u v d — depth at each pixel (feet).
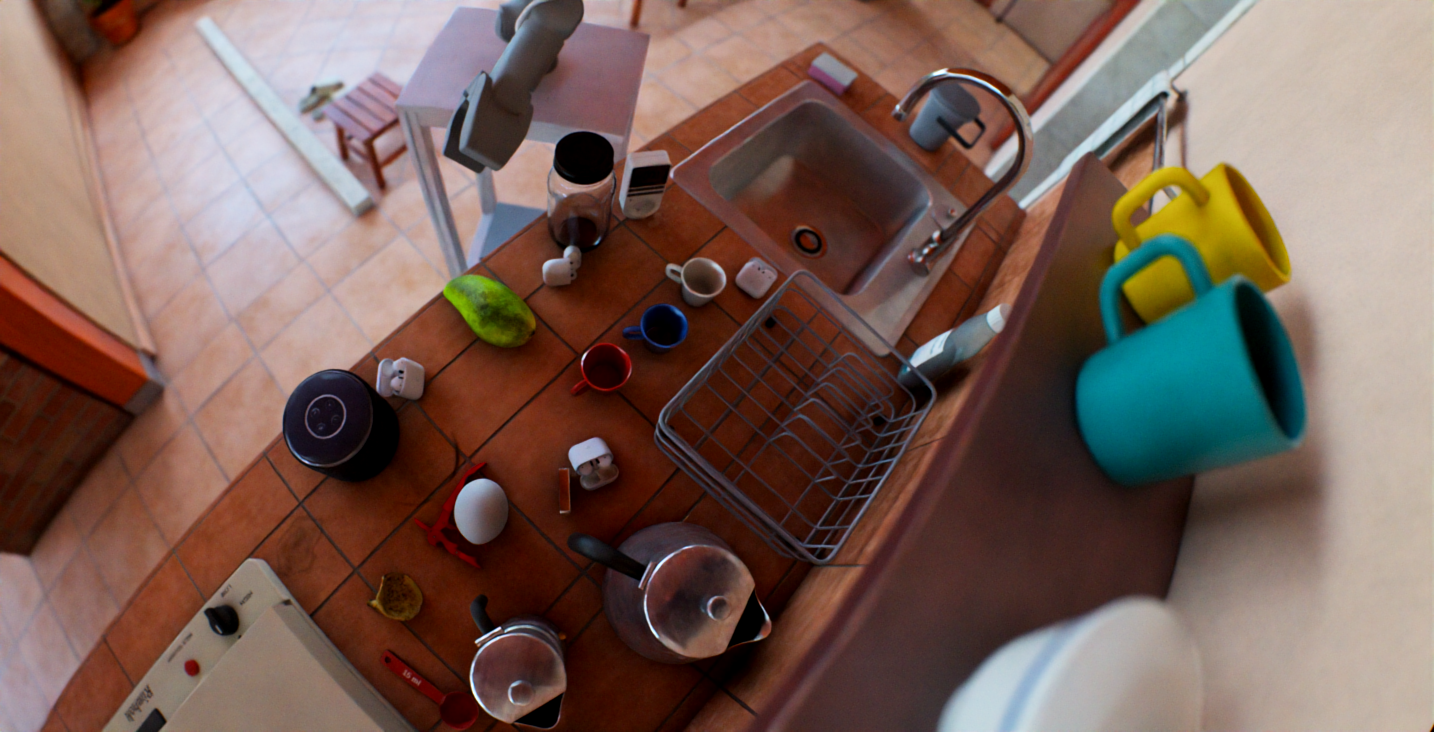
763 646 1.933
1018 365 0.753
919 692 0.540
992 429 0.697
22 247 2.260
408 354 2.129
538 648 1.398
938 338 2.438
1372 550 0.340
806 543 2.160
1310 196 0.810
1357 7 0.695
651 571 1.578
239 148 5.559
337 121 5.660
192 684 1.318
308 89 6.837
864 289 2.807
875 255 3.564
